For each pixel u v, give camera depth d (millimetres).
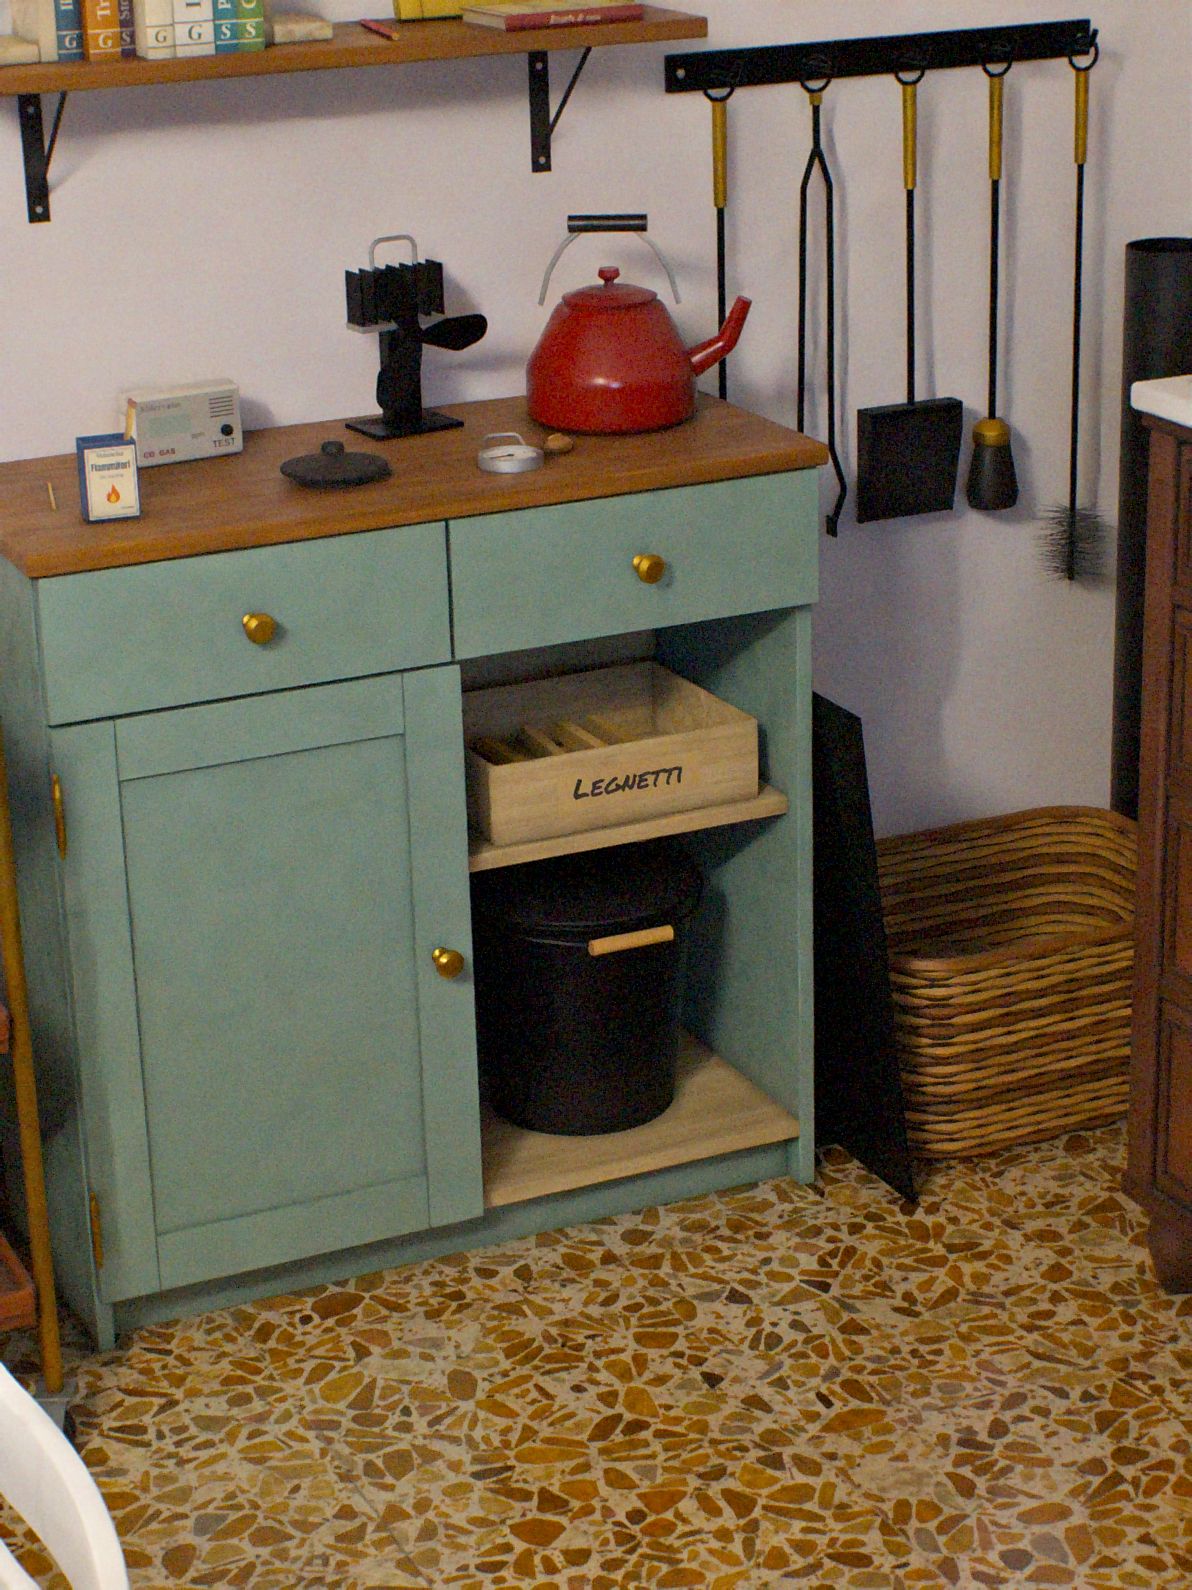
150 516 3022
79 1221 3186
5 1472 1600
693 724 3471
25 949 3204
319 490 3096
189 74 3015
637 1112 3467
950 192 3621
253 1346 3210
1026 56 3598
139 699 2994
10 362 3231
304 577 3026
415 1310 3269
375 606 3066
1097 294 3743
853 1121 3537
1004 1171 3524
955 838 3818
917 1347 3171
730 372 3573
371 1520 2908
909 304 3576
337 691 3076
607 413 3254
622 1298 3281
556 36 3155
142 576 2959
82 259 3230
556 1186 3373
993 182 3582
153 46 3016
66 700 2964
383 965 3192
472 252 3403
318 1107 3210
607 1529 2883
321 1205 3238
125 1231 3154
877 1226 3412
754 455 3185
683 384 3283
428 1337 3217
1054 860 3879
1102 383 3782
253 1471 2991
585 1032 3403
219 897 3095
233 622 3010
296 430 3333
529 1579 2813
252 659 3029
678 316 3526
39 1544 2886
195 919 3092
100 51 3013
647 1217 3446
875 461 3635
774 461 3195
